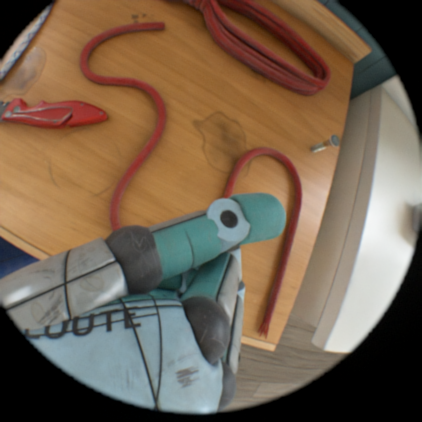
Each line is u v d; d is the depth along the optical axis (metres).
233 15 0.359
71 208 0.249
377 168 0.380
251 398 1.103
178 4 0.333
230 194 0.290
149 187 0.276
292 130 0.348
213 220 0.082
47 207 0.242
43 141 0.251
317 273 0.398
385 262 0.354
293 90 0.354
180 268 0.074
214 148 0.307
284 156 0.322
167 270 0.070
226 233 0.081
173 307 0.055
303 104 0.364
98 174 0.263
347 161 0.463
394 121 0.428
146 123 0.288
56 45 0.271
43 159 0.248
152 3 0.321
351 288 0.323
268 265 0.301
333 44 0.416
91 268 0.056
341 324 0.309
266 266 0.300
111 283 0.056
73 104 0.253
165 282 0.133
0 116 0.231
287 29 0.344
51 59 0.267
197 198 0.290
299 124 0.354
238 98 0.331
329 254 0.394
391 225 0.371
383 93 0.433
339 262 0.363
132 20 0.307
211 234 0.078
